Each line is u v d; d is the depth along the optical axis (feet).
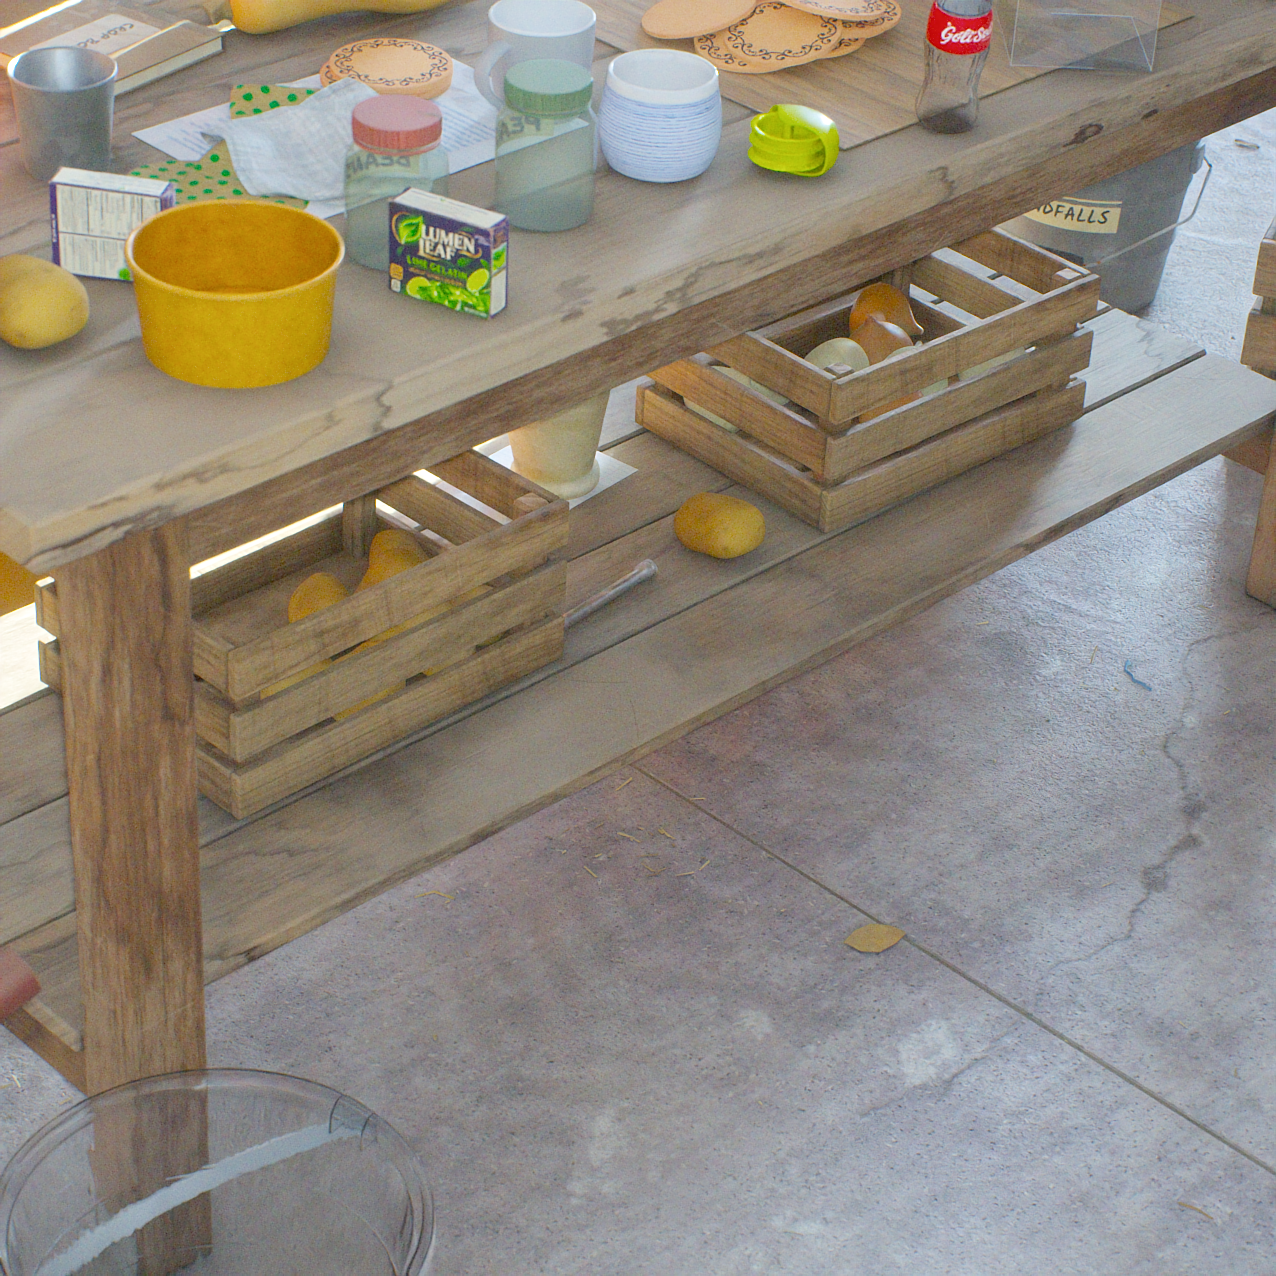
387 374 7.284
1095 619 11.349
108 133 8.042
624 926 9.764
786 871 10.034
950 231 8.979
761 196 8.162
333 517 9.983
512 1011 9.405
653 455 10.708
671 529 10.316
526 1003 9.438
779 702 10.818
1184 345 11.553
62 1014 8.180
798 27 8.865
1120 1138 9.067
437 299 7.559
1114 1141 9.056
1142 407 11.149
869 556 10.235
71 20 8.764
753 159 8.258
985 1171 8.926
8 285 7.228
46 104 7.895
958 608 11.367
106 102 7.972
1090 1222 8.775
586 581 10.030
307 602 9.453
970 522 10.442
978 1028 9.441
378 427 7.290
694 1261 8.577
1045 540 10.441
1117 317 11.713
